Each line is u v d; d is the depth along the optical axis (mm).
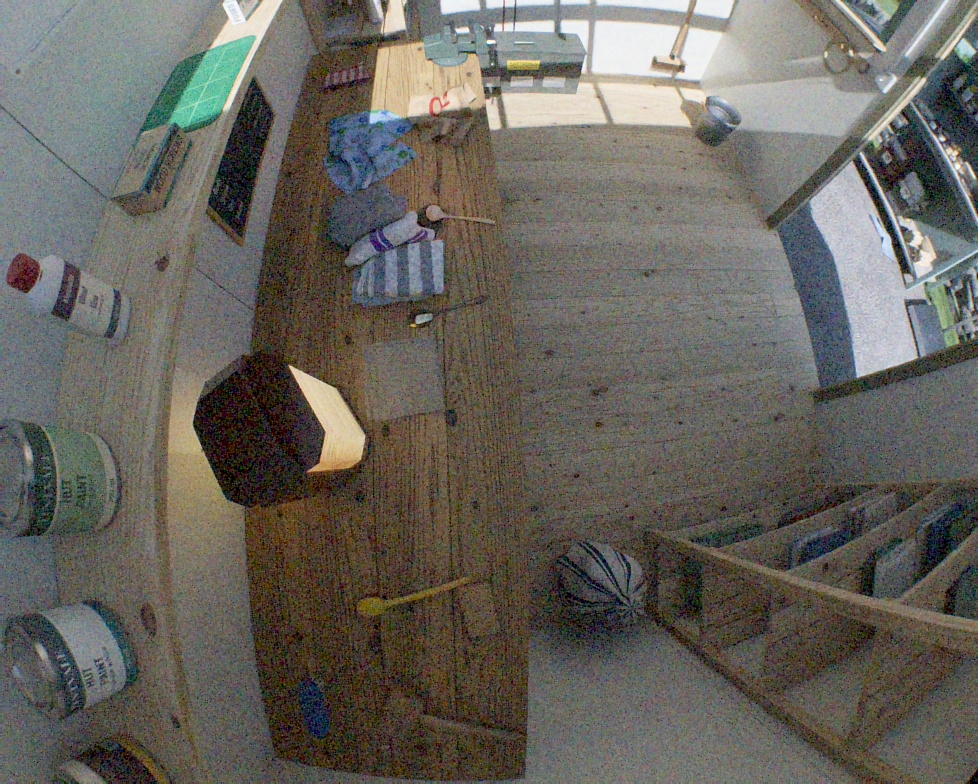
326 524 724
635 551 1419
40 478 198
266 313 865
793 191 1522
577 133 2048
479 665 617
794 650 543
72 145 327
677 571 1254
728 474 1462
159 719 217
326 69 1121
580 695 829
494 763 533
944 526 434
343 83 1062
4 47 172
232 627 596
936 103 995
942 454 644
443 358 804
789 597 597
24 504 178
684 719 584
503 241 869
